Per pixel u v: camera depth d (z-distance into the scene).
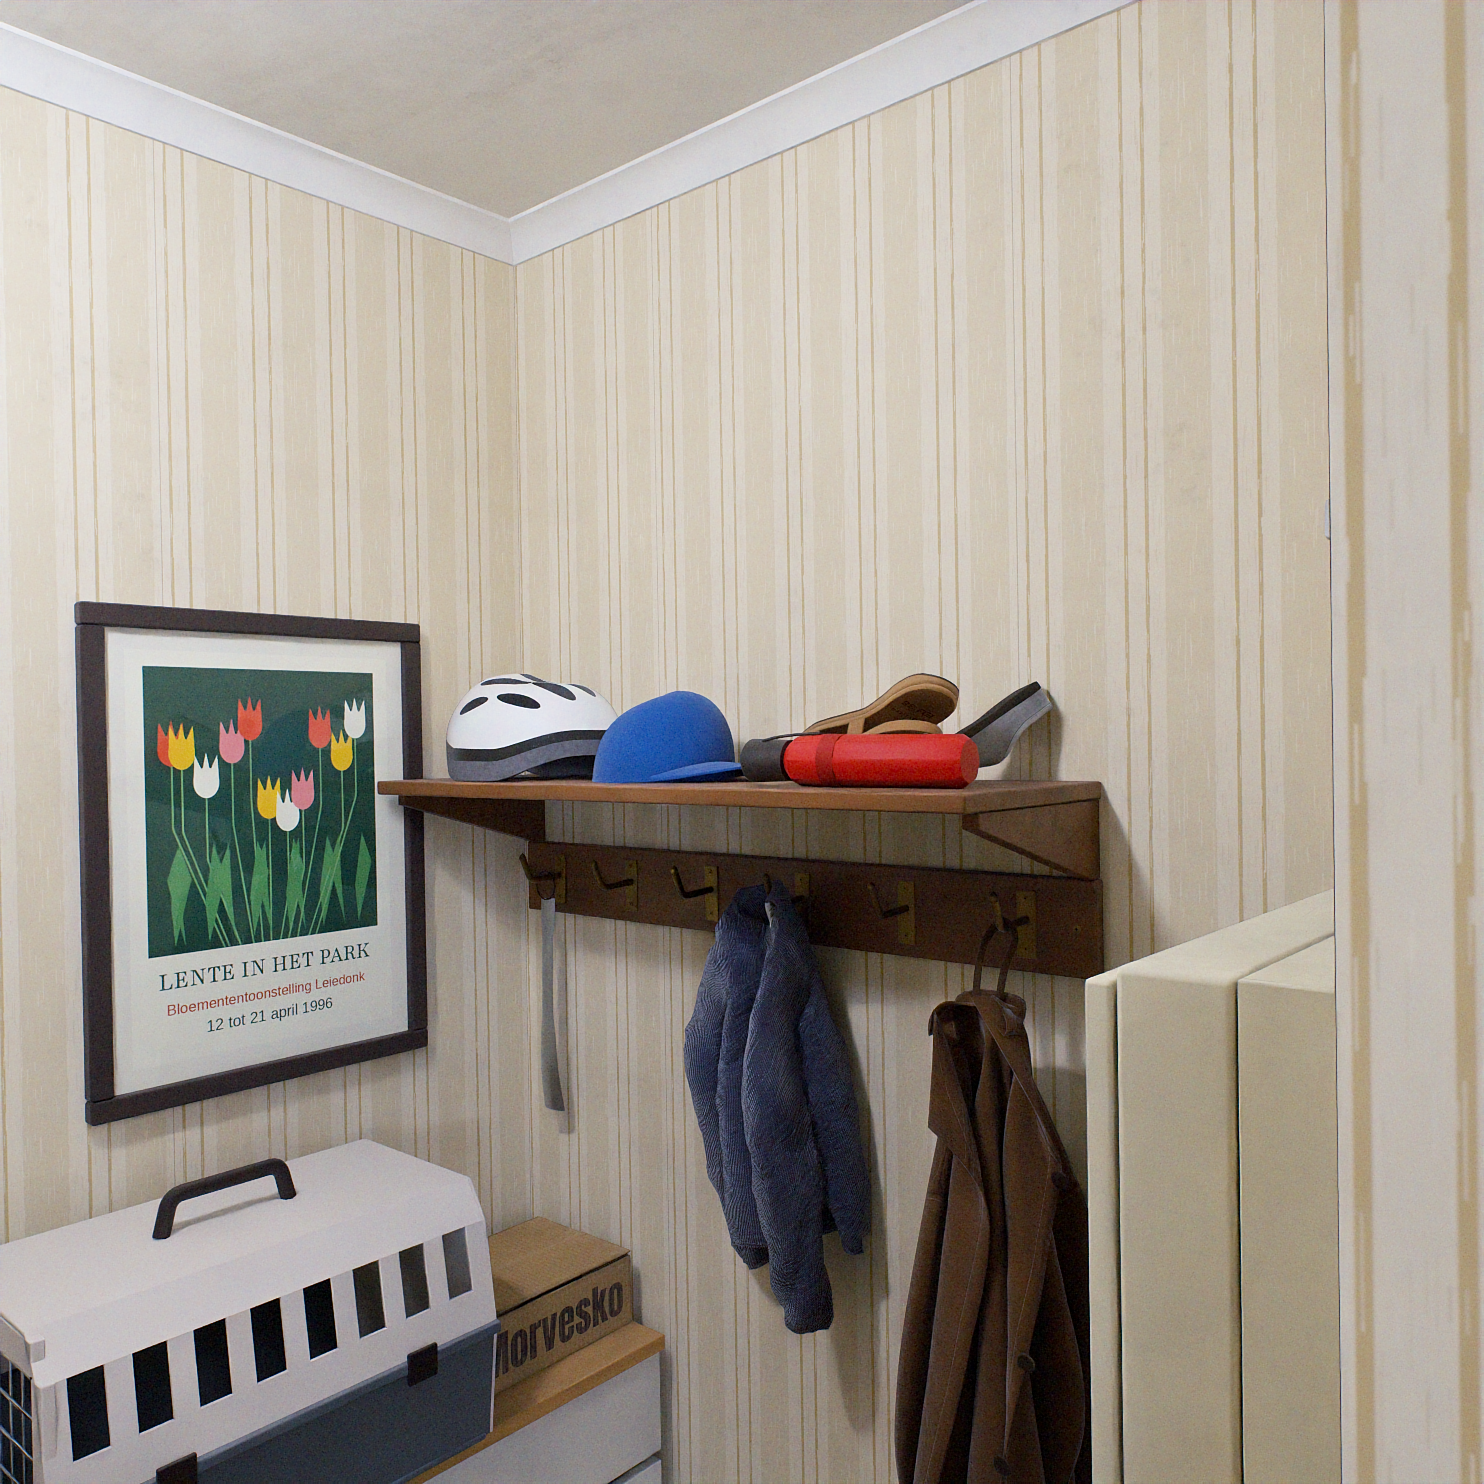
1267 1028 0.374
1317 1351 0.366
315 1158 1.469
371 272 1.629
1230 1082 0.382
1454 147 0.268
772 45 1.320
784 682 1.483
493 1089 1.773
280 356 1.531
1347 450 0.284
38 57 1.297
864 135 1.391
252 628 1.478
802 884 1.442
